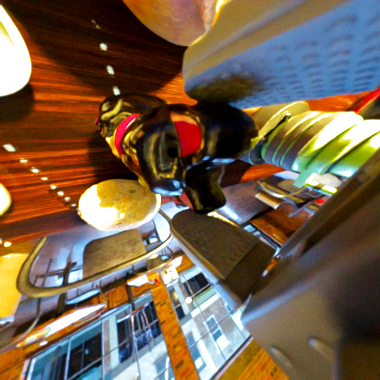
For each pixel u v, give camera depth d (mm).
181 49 134
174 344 2854
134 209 160
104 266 401
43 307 2623
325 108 353
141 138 58
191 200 78
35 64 102
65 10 91
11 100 109
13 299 1049
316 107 329
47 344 2740
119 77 128
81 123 141
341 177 3860
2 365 2497
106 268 398
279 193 2748
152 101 91
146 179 76
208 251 59
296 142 203
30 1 84
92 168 183
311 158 205
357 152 168
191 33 104
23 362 2540
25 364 2534
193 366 2621
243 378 2537
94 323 3122
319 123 185
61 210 211
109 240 471
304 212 5565
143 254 438
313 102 308
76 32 100
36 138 134
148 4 82
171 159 64
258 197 3663
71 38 101
